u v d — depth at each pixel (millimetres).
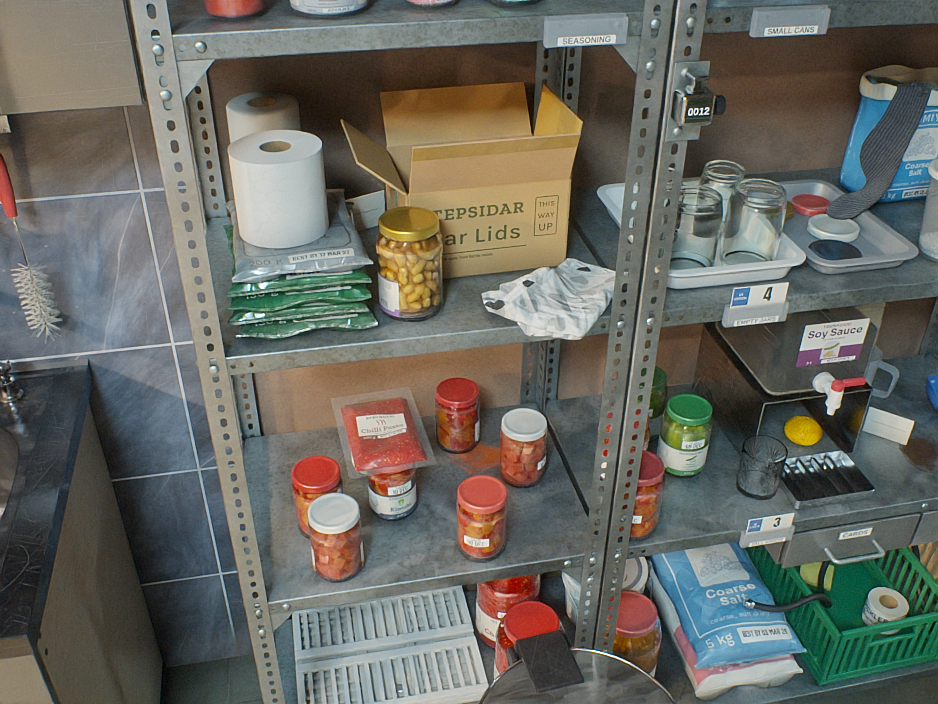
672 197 1216
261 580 1448
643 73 1111
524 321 1265
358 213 1506
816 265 1406
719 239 1500
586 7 1082
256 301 1215
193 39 987
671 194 1213
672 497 1693
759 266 1347
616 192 1582
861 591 2202
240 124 1366
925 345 2079
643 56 1099
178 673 2155
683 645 2002
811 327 1598
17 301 1586
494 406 1946
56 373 1647
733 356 1796
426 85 1535
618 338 1327
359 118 1543
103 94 1111
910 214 1590
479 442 1822
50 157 1463
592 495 1494
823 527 1669
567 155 1302
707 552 2081
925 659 2038
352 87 1512
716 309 1338
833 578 2236
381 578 1528
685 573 2044
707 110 1114
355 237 1264
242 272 1193
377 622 2122
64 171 1479
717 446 1814
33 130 1434
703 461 1726
